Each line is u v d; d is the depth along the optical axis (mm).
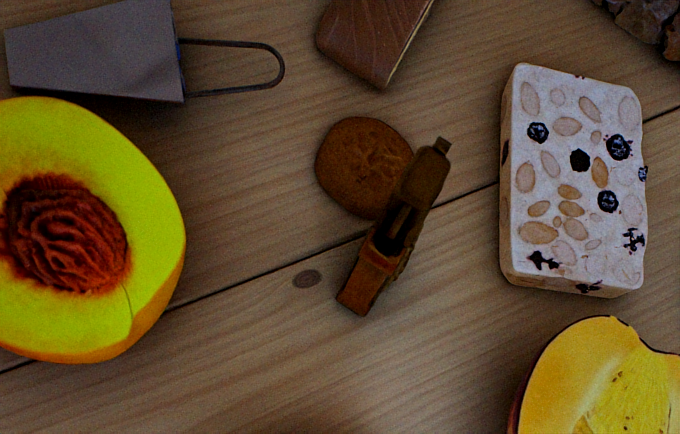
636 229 268
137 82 223
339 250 245
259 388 227
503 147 267
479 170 269
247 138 243
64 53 222
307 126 251
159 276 192
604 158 270
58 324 180
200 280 228
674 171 298
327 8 263
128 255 189
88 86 221
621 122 276
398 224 182
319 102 254
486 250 263
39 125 186
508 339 258
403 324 247
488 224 266
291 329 234
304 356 233
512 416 217
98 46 224
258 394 226
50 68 221
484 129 273
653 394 228
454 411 246
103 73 222
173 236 196
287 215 242
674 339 281
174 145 235
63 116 188
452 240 259
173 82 223
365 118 252
